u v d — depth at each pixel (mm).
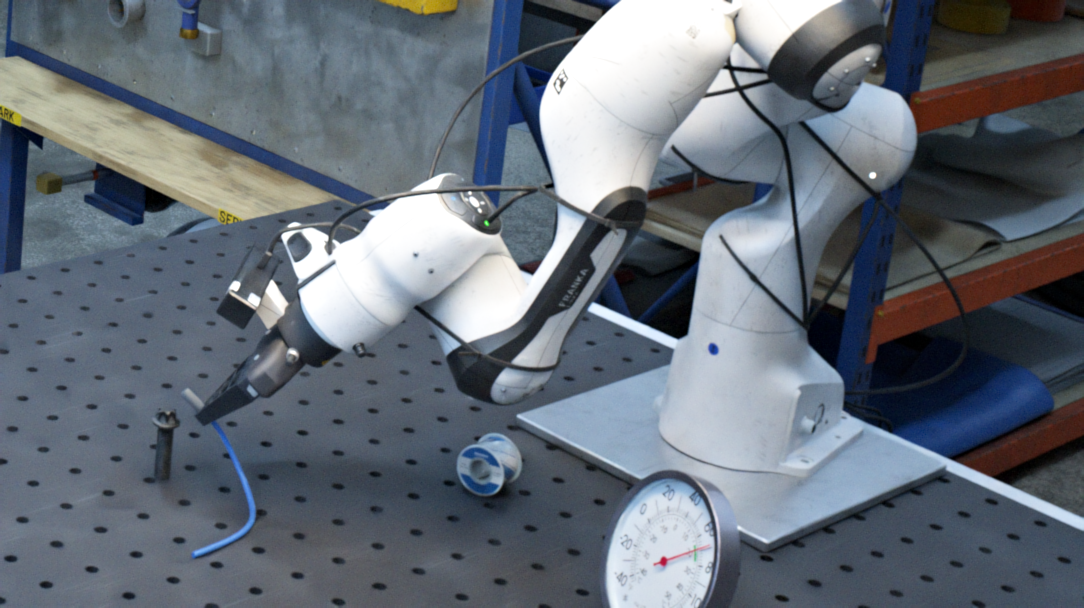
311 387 2287
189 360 2333
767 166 2084
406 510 2035
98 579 1873
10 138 4002
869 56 1774
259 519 1998
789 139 2069
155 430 2162
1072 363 4437
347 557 1941
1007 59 3931
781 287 2107
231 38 3482
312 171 3371
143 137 3543
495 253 1969
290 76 3382
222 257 2635
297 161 3390
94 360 2315
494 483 2064
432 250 1892
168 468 2059
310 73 3346
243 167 3432
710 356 2148
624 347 2451
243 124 3481
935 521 2089
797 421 2150
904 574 1983
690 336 2180
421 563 1940
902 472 2160
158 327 2413
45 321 2407
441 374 2343
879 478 2144
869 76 3750
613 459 2143
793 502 2080
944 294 3835
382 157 3242
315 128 3350
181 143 3527
